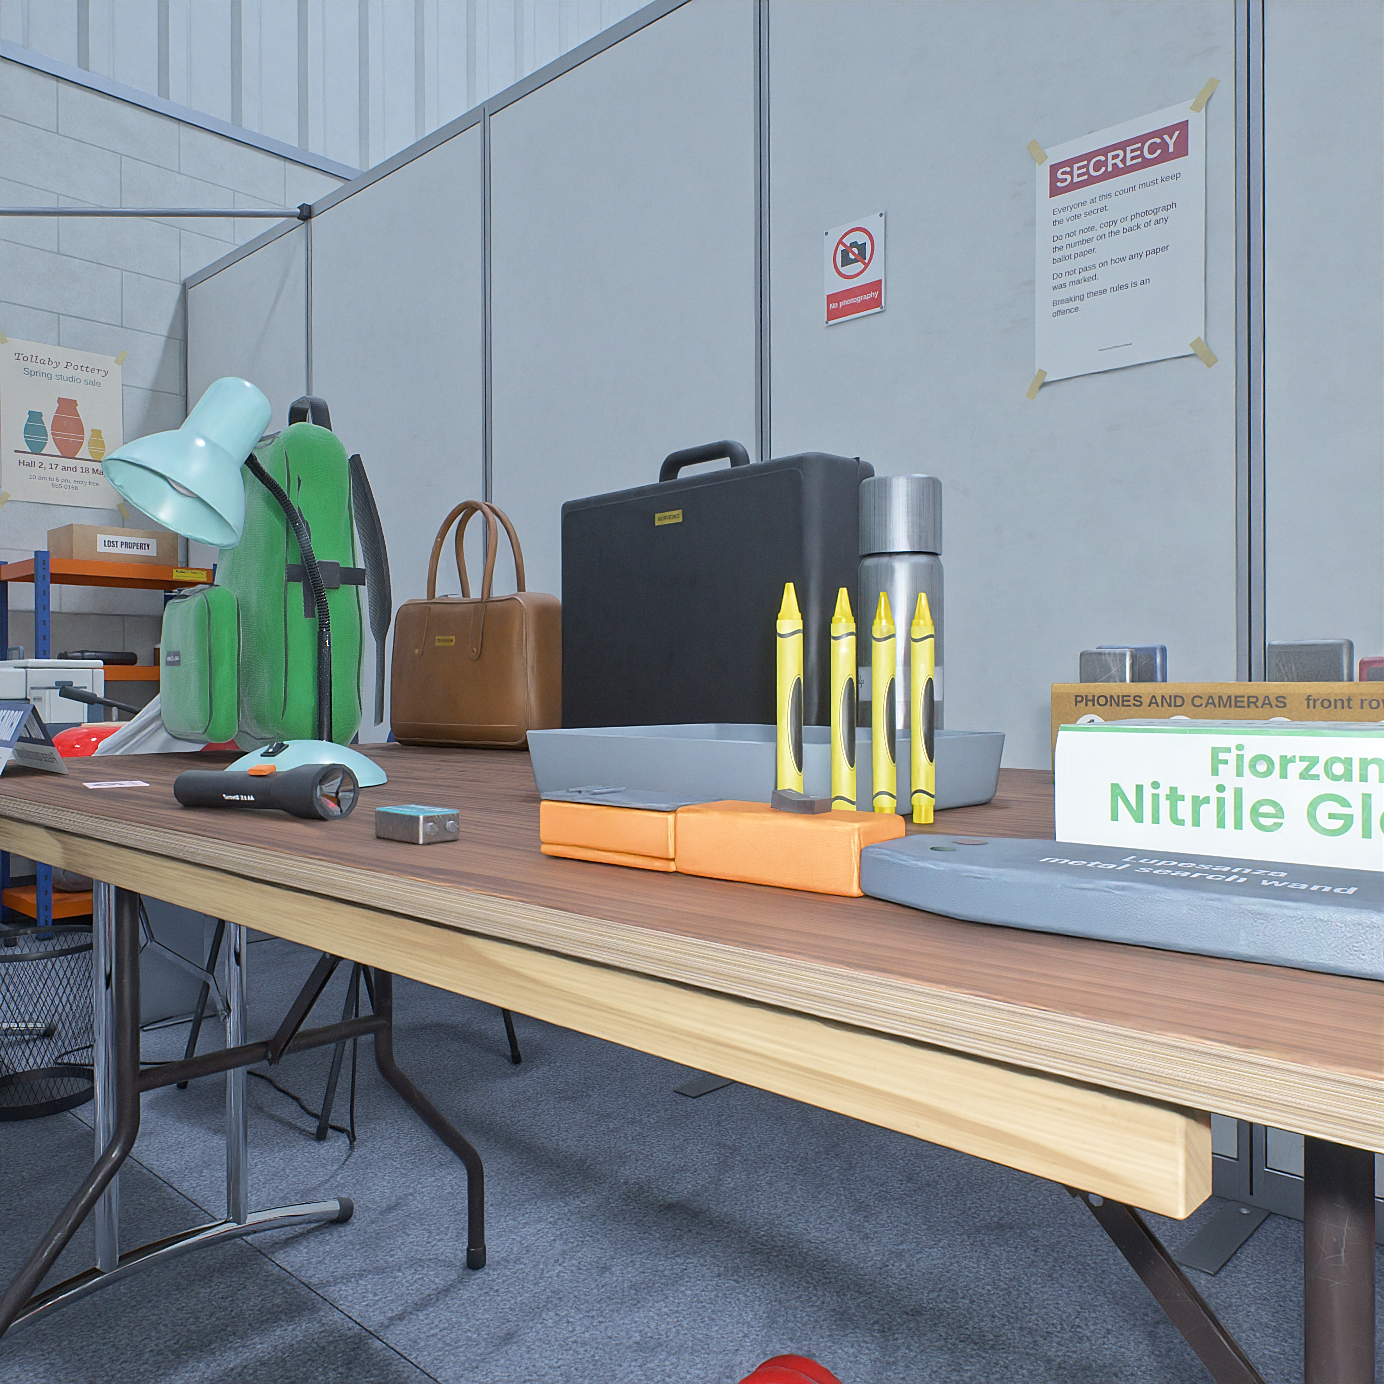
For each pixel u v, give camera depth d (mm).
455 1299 1555
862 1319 1501
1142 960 346
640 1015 438
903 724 993
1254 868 390
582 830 537
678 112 2681
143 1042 2684
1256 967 337
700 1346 1442
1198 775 489
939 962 344
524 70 5866
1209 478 1857
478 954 510
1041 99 2054
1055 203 2032
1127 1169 307
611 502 1333
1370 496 1698
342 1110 2248
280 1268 1639
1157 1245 659
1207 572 1860
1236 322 1832
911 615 993
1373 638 1697
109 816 751
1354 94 1710
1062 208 2023
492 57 5761
